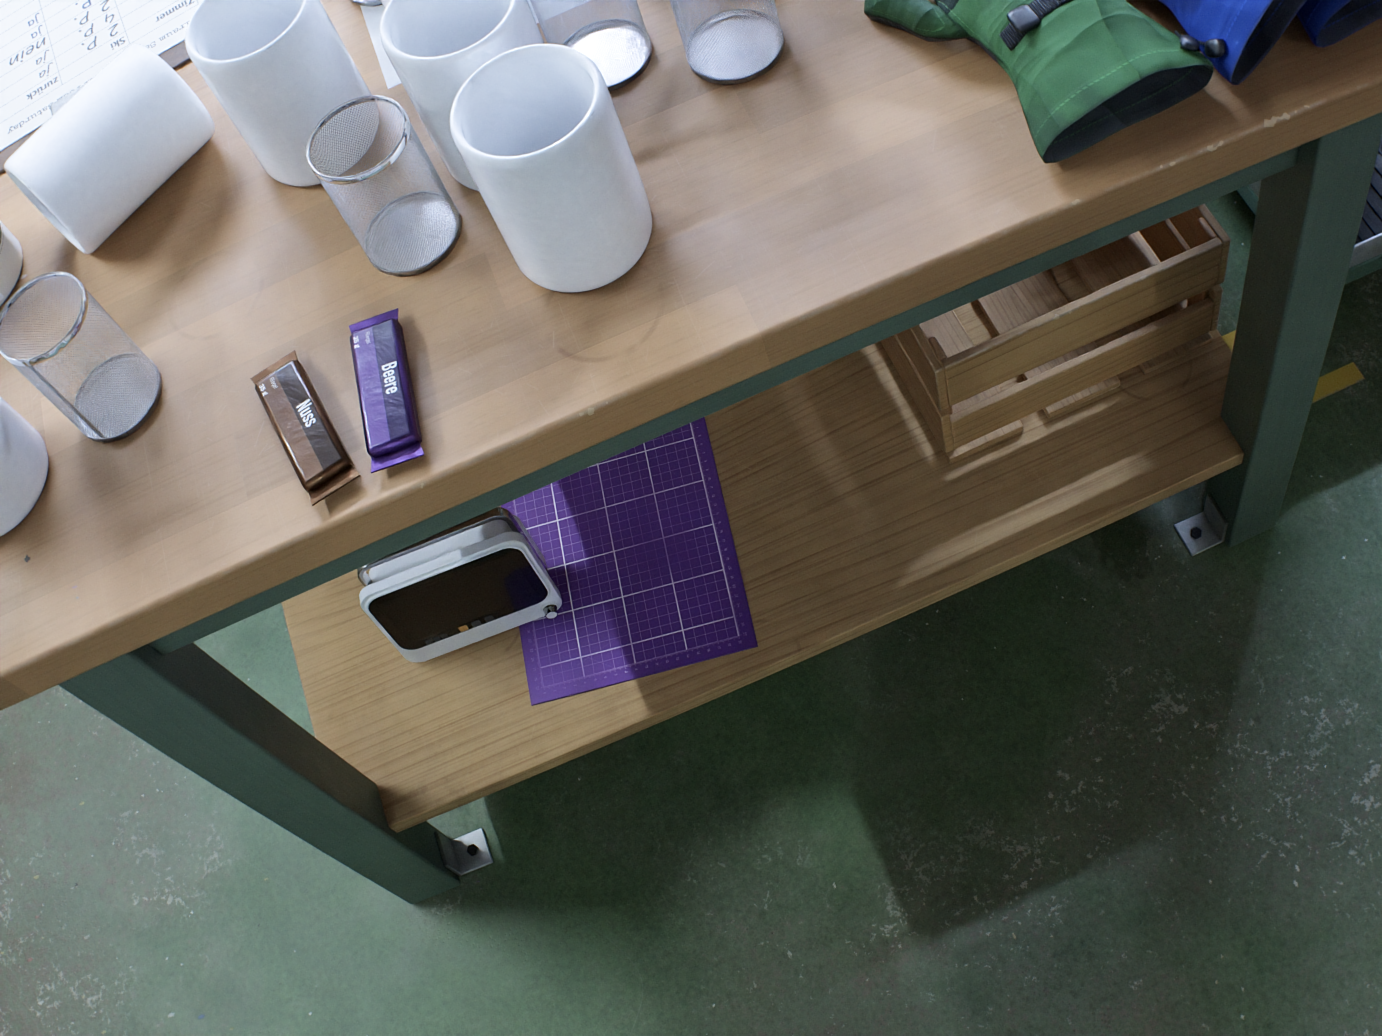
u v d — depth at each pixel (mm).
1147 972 1363
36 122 1086
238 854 1605
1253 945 1352
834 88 936
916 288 875
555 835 1546
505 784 1391
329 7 1075
